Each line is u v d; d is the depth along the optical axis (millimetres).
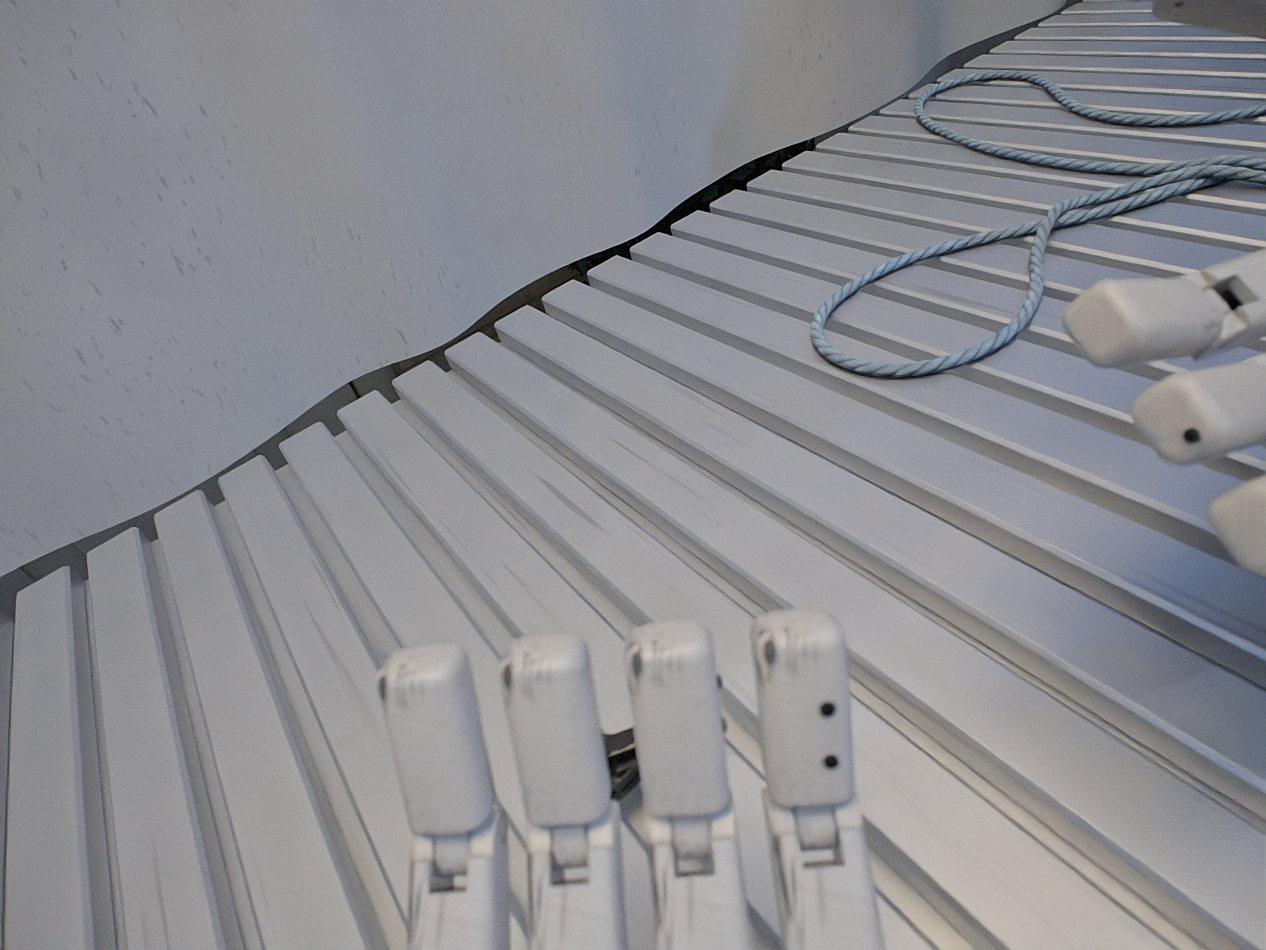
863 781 172
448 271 393
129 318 313
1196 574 190
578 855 120
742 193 460
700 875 116
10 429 310
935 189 400
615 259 433
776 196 456
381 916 188
